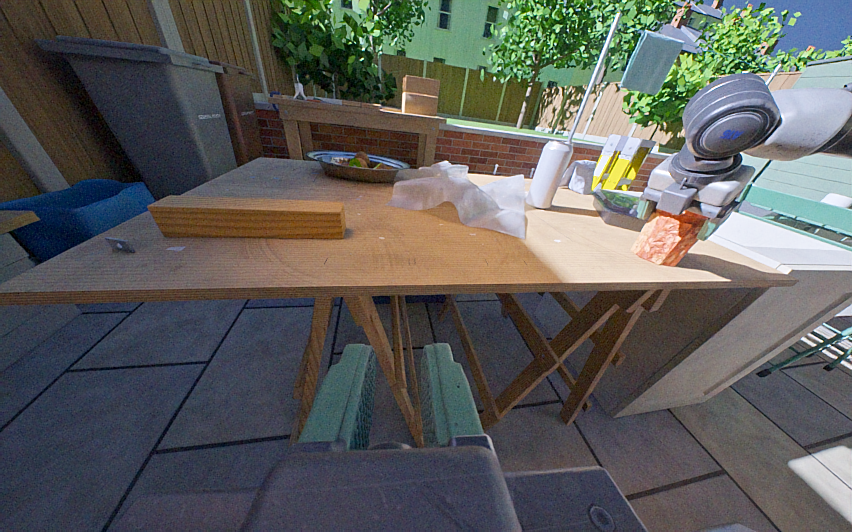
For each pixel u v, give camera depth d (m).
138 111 1.222
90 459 0.649
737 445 0.879
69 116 1.199
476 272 0.337
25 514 0.551
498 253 0.392
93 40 1.051
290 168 0.680
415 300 1.317
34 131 1.070
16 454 0.635
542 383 1.008
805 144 0.241
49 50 1.018
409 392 0.914
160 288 0.245
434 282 0.307
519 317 0.683
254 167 0.650
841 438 0.945
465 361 1.055
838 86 2.408
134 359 0.893
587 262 0.403
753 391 1.092
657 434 0.884
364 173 0.616
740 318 0.592
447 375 0.083
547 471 0.051
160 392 0.812
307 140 2.182
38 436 0.673
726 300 0.599
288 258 0.314
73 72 1.217
